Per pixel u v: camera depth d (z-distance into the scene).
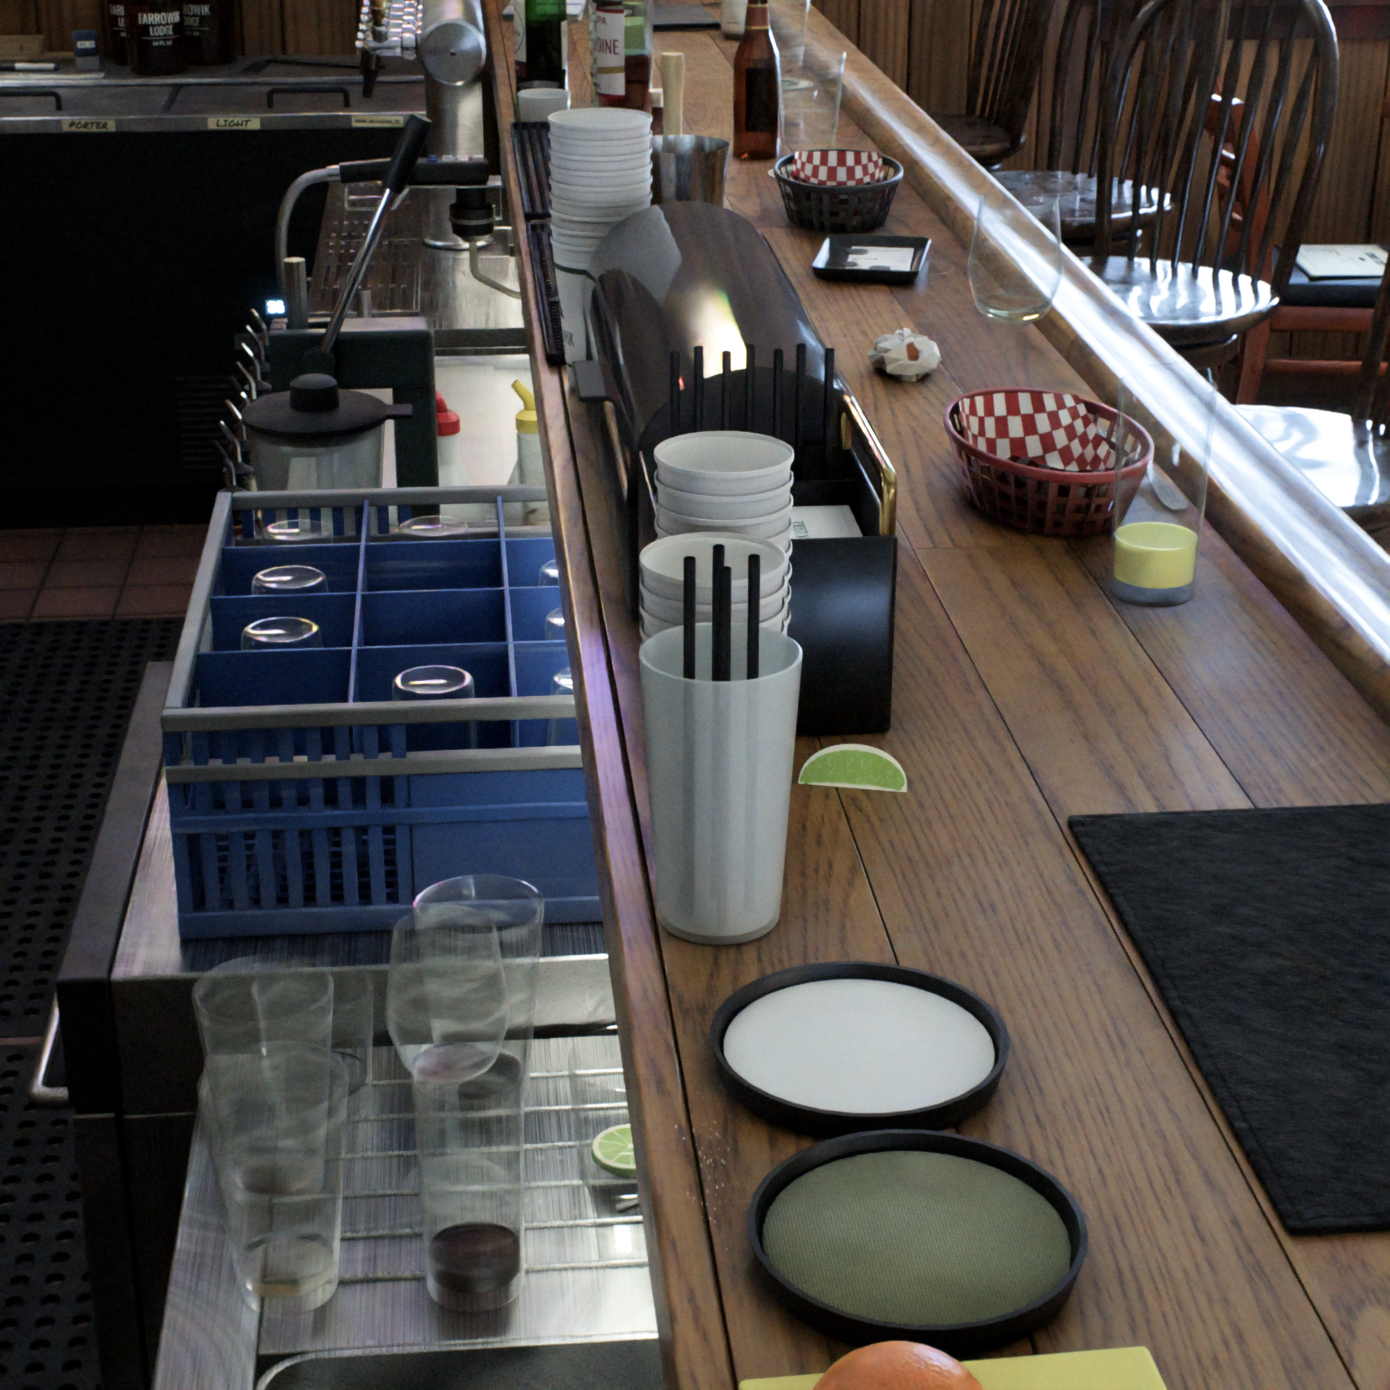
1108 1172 1.076
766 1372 0.950
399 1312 1.496
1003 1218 1.026
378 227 2.524
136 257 4.874
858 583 1.468
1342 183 5.759
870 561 1.463
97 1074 1.779
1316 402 5.956
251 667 1.861
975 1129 1.106
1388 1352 0.963
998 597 1.726
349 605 1.975
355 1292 1.514
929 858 1.354
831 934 1.274
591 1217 1.587
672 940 1.267
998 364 2.288
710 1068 1.153
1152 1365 0.936
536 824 1.794
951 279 2.595
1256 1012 1.195
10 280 4.867
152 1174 1.816
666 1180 1.069
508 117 3.477
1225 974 1.229
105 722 4.171
